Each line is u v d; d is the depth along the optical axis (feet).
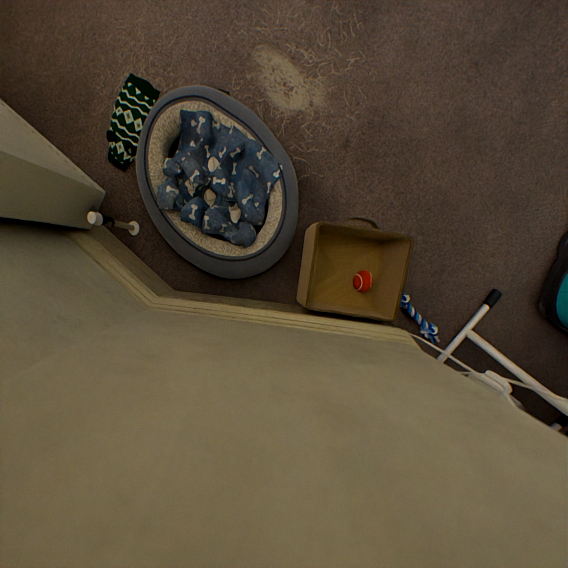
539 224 2.068
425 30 1.753
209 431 0.698
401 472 0.600
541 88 1.767
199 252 2.195
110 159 2.303
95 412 0.716
